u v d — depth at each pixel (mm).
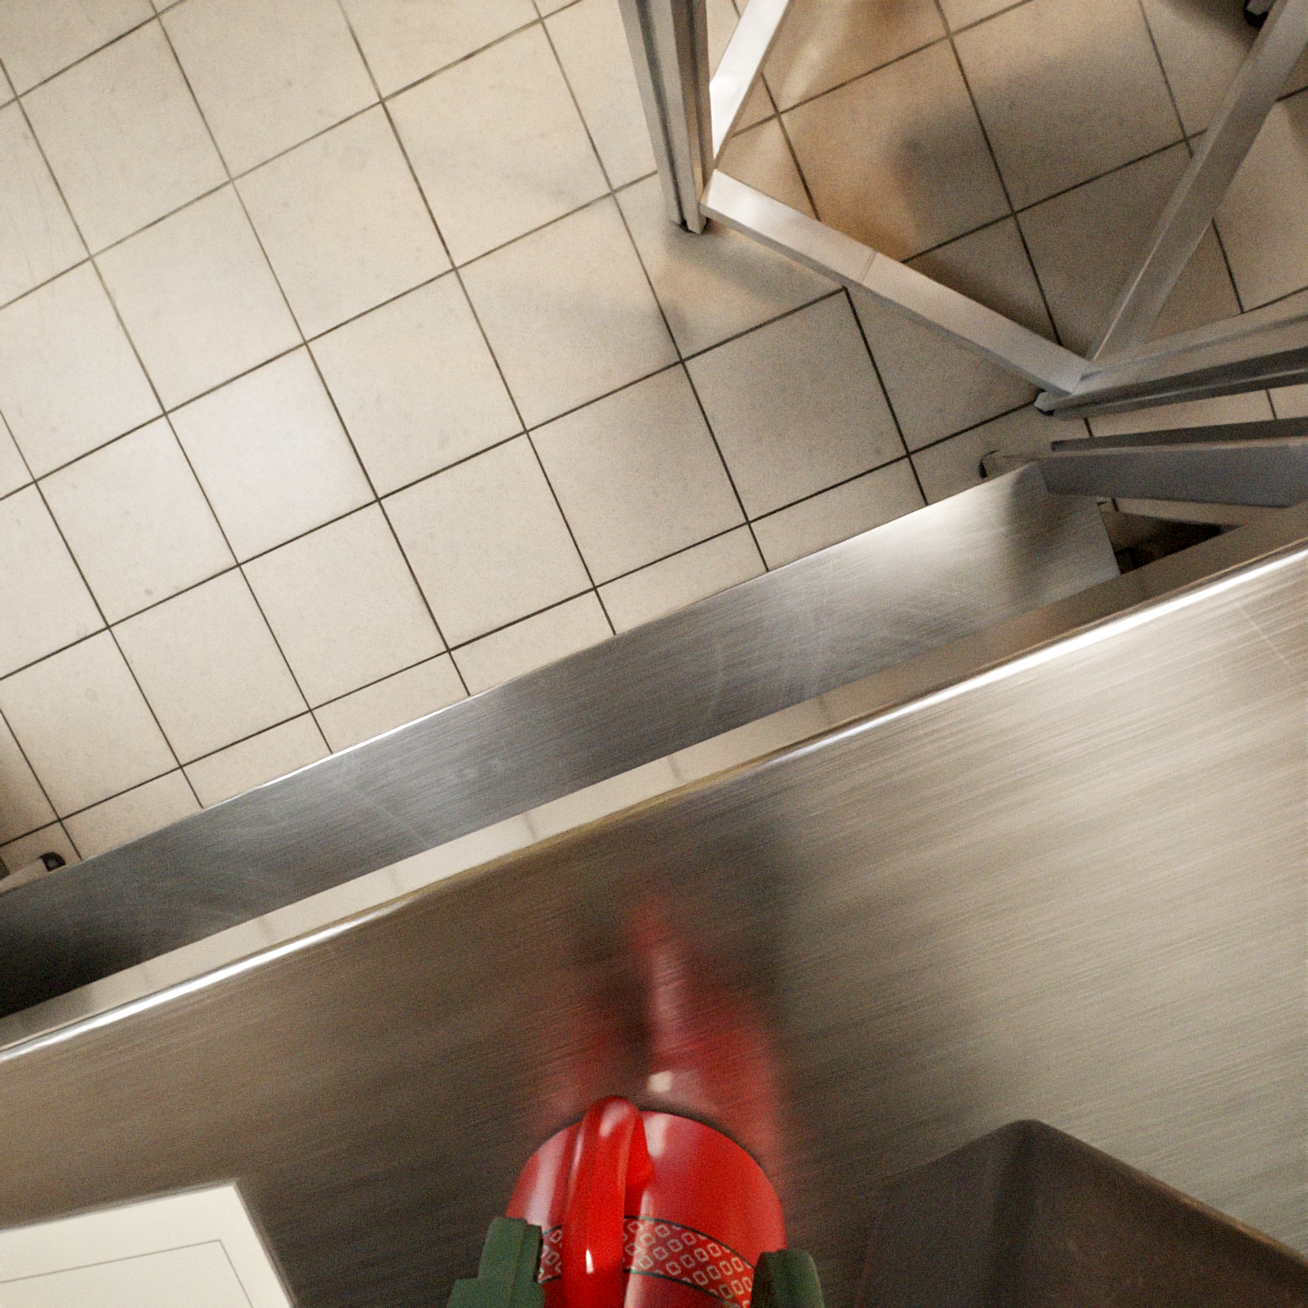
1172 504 888
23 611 1168
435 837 957
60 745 1201
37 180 1062
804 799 237
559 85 1011
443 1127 262
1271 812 231
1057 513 858
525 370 1074
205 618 1155
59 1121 270
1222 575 222
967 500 860
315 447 1105
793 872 241
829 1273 265
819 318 1044
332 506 1118
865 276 902
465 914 249
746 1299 207
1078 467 755
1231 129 856
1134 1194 57
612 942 248
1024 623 251
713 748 261
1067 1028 245
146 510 1132
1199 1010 242
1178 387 739
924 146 1002
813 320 1045
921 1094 251
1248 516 737
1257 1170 250
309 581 1138
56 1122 270
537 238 1044
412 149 1033
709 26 991
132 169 1054
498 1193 266
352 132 1033
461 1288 165
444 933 250
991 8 971
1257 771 229
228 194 1054
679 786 241
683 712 916
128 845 980
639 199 1030
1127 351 818
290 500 1119
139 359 1098
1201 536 791
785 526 1092
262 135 1039
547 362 1071
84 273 1080
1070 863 236
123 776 1204
